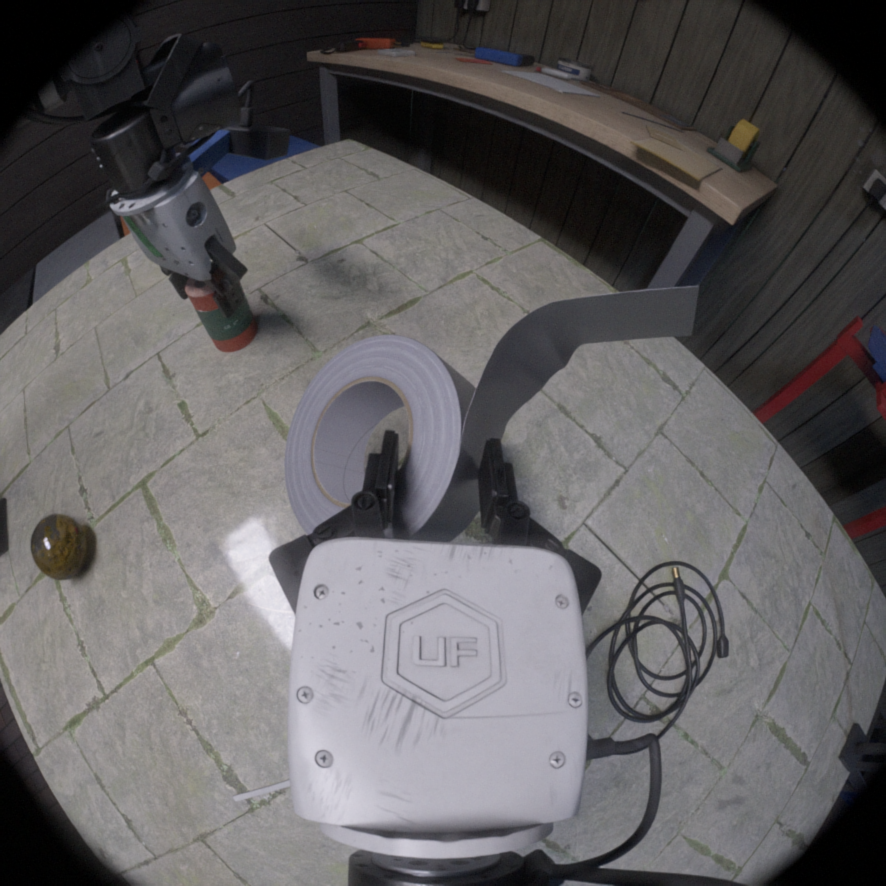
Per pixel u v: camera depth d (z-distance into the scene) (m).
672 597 0.324
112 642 0.247
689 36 0.480
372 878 0.058
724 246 0.809
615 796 0.233
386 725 0.088
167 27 0.466
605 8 0.557
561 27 0.693
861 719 0.238
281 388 0.387
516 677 0.102
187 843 0.168
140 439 0.343
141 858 0.140
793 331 0.824
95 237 0.740
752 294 0.878
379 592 0.118
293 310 0.439
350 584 0.119
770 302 0.841
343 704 0.091
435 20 0.911
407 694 0.096
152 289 0.447
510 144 1.185
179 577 0.289
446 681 0.100
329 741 0.083
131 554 0.289
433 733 0.087
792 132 0.479
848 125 0.337
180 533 0.307
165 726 0.223
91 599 0.260
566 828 0.218
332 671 0.098
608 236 1.172
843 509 0.836
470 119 1.216
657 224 0.997
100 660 0.235
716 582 0.333
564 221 1.274
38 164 0.496
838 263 0.592
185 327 0.417
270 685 0.260
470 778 0.079
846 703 0.255
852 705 0.252
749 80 0.464
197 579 0.291
